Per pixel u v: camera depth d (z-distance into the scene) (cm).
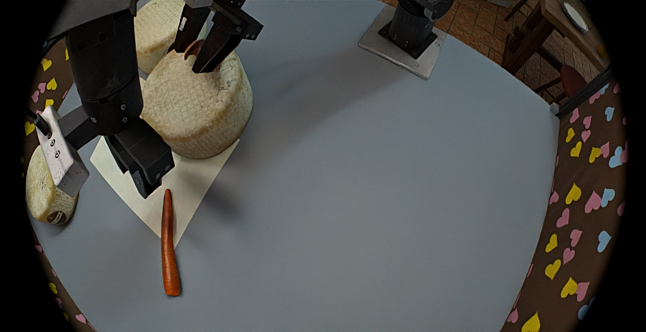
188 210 39.9
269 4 52.2
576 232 28.0
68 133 13.0
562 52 157.9
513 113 45.4
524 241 38.2
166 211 37.9
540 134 44.2
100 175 41.2
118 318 33.2
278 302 36.2
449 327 34.6
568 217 31.8
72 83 48.0
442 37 48.9
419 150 42.9
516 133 44.1
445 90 46.2
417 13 38.9
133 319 33.6
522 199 40.5
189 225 39.2
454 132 43.9
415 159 42.5
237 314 35.4
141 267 36.7
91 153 42.5
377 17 49.8
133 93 16.7
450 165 42.2
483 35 154.2
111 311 33.5
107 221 38.7
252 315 35.5
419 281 37.1
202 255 37.9
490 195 40.8
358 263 38.0
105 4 8.8
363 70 47.0
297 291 36.8
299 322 35.3
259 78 46.5
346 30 49.8
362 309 36.0
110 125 16.0
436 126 44.2
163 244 36.0
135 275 36.2
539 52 117.6
